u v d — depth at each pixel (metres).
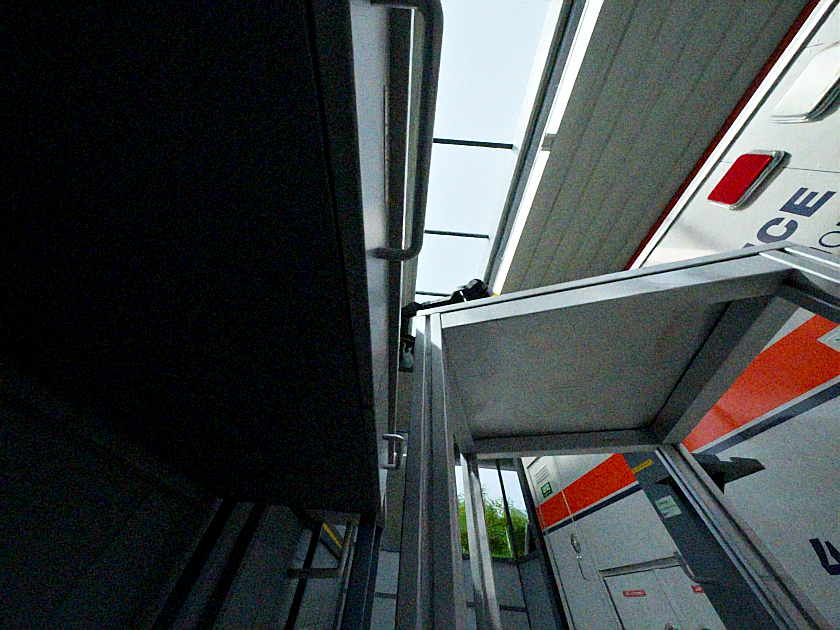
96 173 0.142
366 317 0.201
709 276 0.280
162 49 0.107
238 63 0.108
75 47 0.109
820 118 0.870
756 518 0.939
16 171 0.144
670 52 1.831
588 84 1.963
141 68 0.112
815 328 0.840
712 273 0.282
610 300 0.297
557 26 1.781
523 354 0.419
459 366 0.451
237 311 0.203
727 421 1.048
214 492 0.579
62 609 0.357
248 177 0.138
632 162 2.267
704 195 1.209
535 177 2.080
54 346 0.252
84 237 0.169
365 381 0.257
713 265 0.292
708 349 0.369
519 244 2.828
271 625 1.011
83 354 0.257
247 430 0.349
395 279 0.328
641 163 2.285
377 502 0.546
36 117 0.126
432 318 0.366
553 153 2.264
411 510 0.184
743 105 1.771
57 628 0.354
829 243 0.827
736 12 1.701
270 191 0.142
